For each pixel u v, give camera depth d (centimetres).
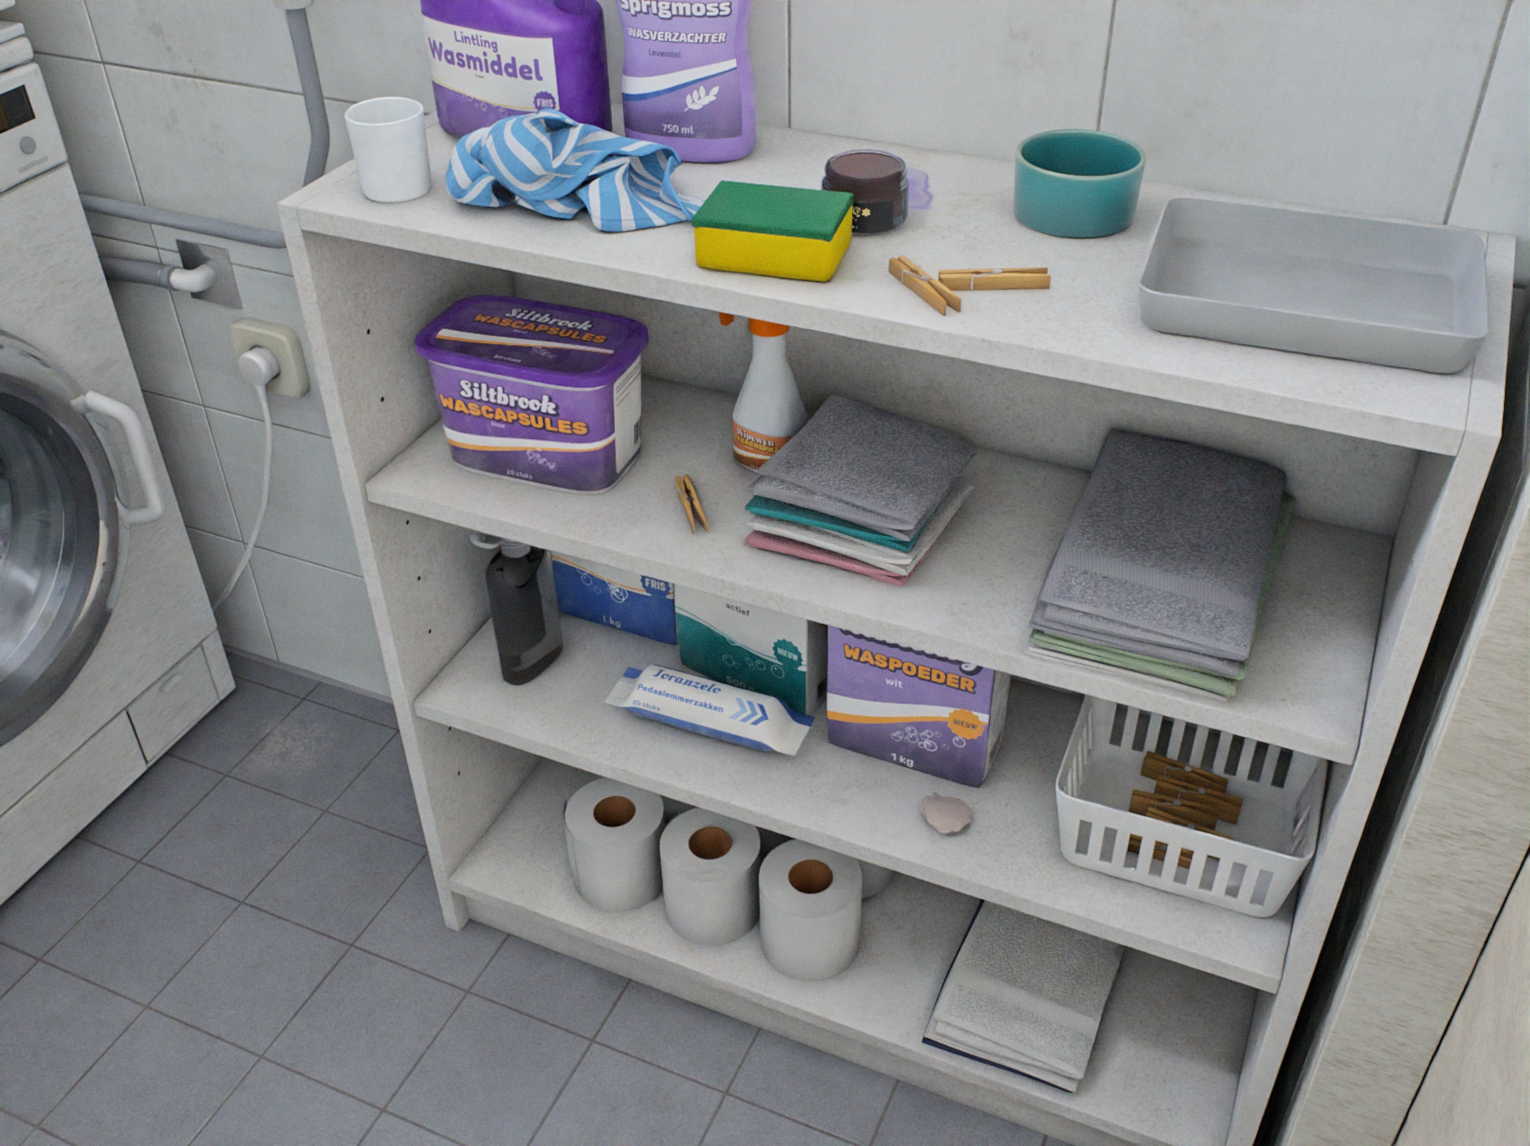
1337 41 97.2
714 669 138.2
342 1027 148.4
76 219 146.8
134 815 172.3
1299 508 116.0
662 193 103.9
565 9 107.2
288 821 171.2
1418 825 93.4
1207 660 97.6
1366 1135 112.3
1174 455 113.7
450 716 136.3
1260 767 128.8
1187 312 87.1
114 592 157.5
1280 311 84.9
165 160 148.8
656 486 121.2
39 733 158.6
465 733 148.5
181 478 178.9
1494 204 98.9
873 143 114.4
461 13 108.5
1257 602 101.8
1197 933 114.5
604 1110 140.5
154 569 168.8
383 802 173.3
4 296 141.2
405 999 151.0
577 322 119.7
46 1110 141.5
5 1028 149.0
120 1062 145.6
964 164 110.8
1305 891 110.7
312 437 164.2
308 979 153.2
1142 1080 132.3
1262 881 118.2
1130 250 98.4
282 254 149.5
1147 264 90.1
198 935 158.1
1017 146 101.6
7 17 146.4
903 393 125.4
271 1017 149.5
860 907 140.6
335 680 190.2
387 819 171.2
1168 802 122.7
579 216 104.3
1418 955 99.7
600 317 120.4
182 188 150.0
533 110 110.2
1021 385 120.1
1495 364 85.4
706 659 138.1
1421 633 88.2
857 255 98.5
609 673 140.2
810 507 108.4
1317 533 114.4
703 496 119.9
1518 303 102.0
